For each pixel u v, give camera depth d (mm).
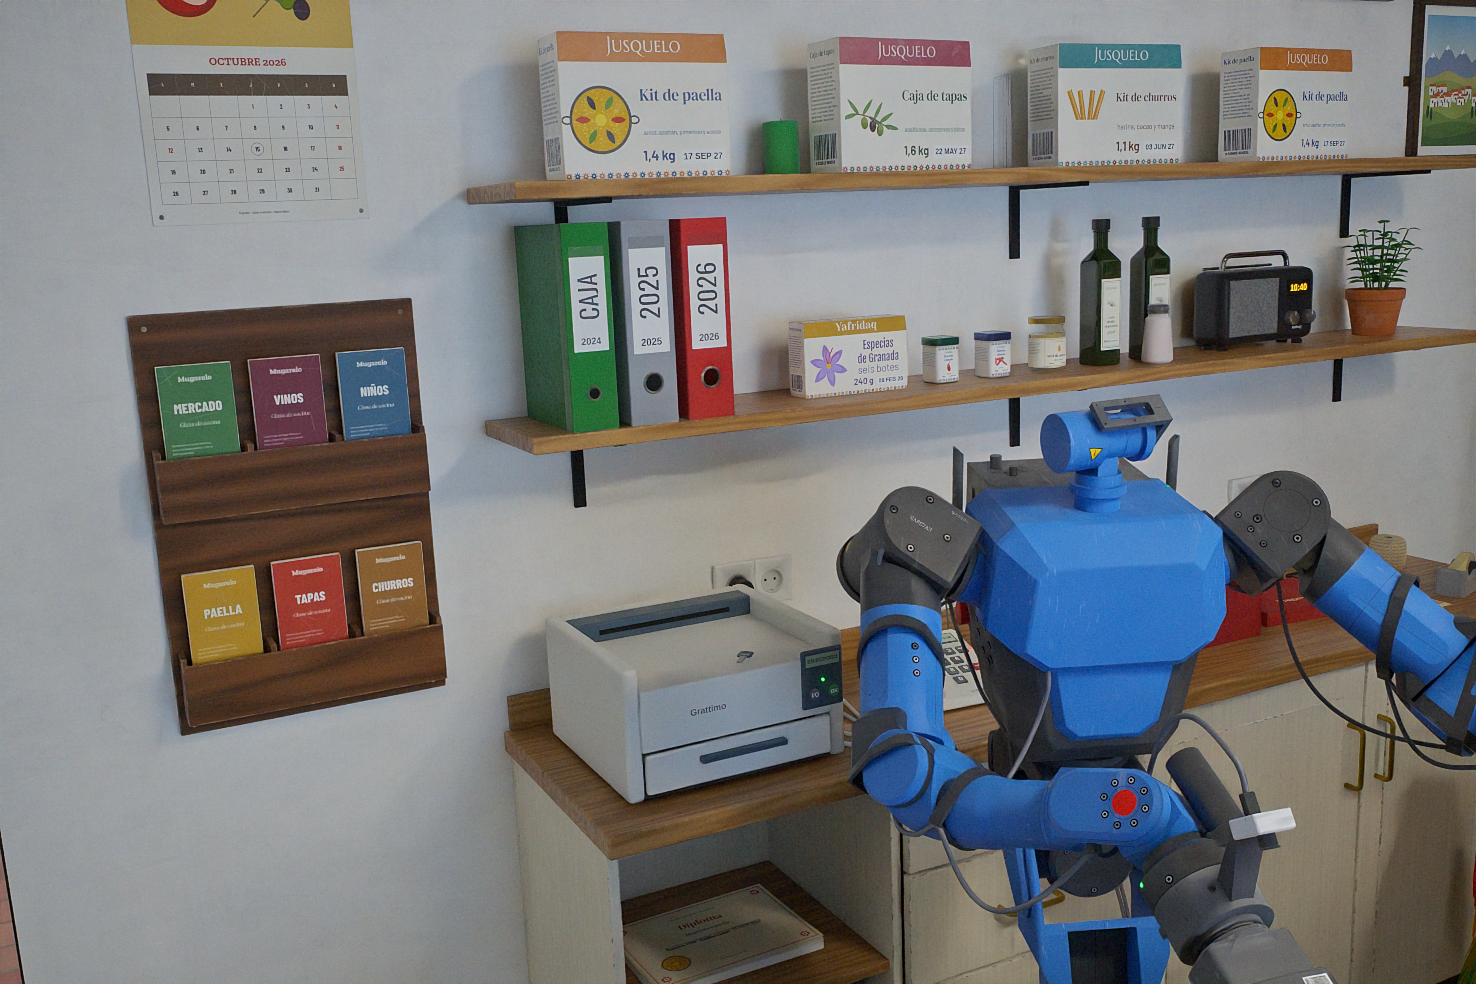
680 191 1986
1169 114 2452
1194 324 2705
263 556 2020
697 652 2071
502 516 2193
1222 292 2634
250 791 2079
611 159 1999
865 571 1517
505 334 2147
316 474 1983
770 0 2263
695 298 2029
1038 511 1521
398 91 2014
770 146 2219
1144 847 1185
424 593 2110
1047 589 1462
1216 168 2450
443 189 2067
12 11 1777
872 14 2354
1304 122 2616
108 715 1968
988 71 2481
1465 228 3144
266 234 1962
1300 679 2457
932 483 2570
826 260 2390
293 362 1967
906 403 2225
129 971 2039
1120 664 1497
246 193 1939
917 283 2484
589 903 1984
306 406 1985
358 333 2031
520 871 2303
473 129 2073
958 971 2193
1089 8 2561
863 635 1475
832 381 2251
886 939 2164
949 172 2192
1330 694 2501
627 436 2009
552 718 2198
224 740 2049
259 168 1942
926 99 2227
